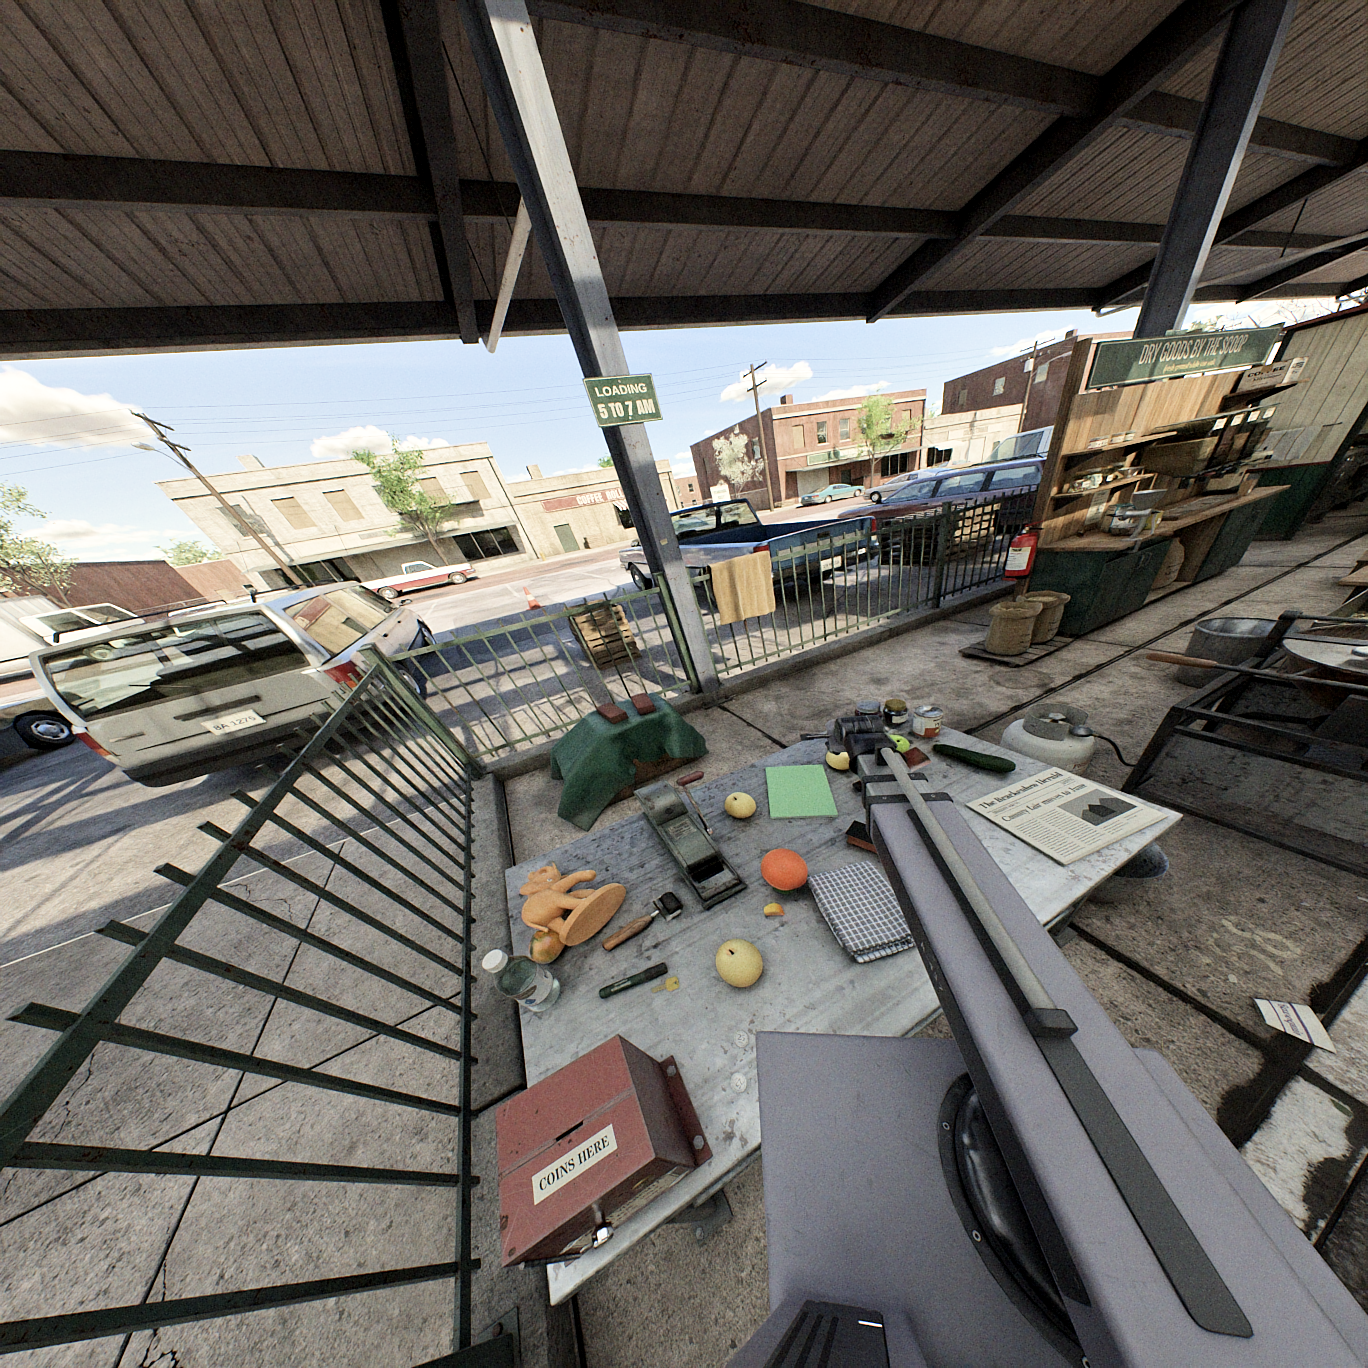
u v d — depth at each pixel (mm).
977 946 331
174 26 1789
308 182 2431
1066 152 3392
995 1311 255
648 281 3999
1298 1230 261
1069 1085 250
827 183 3404
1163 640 2770
